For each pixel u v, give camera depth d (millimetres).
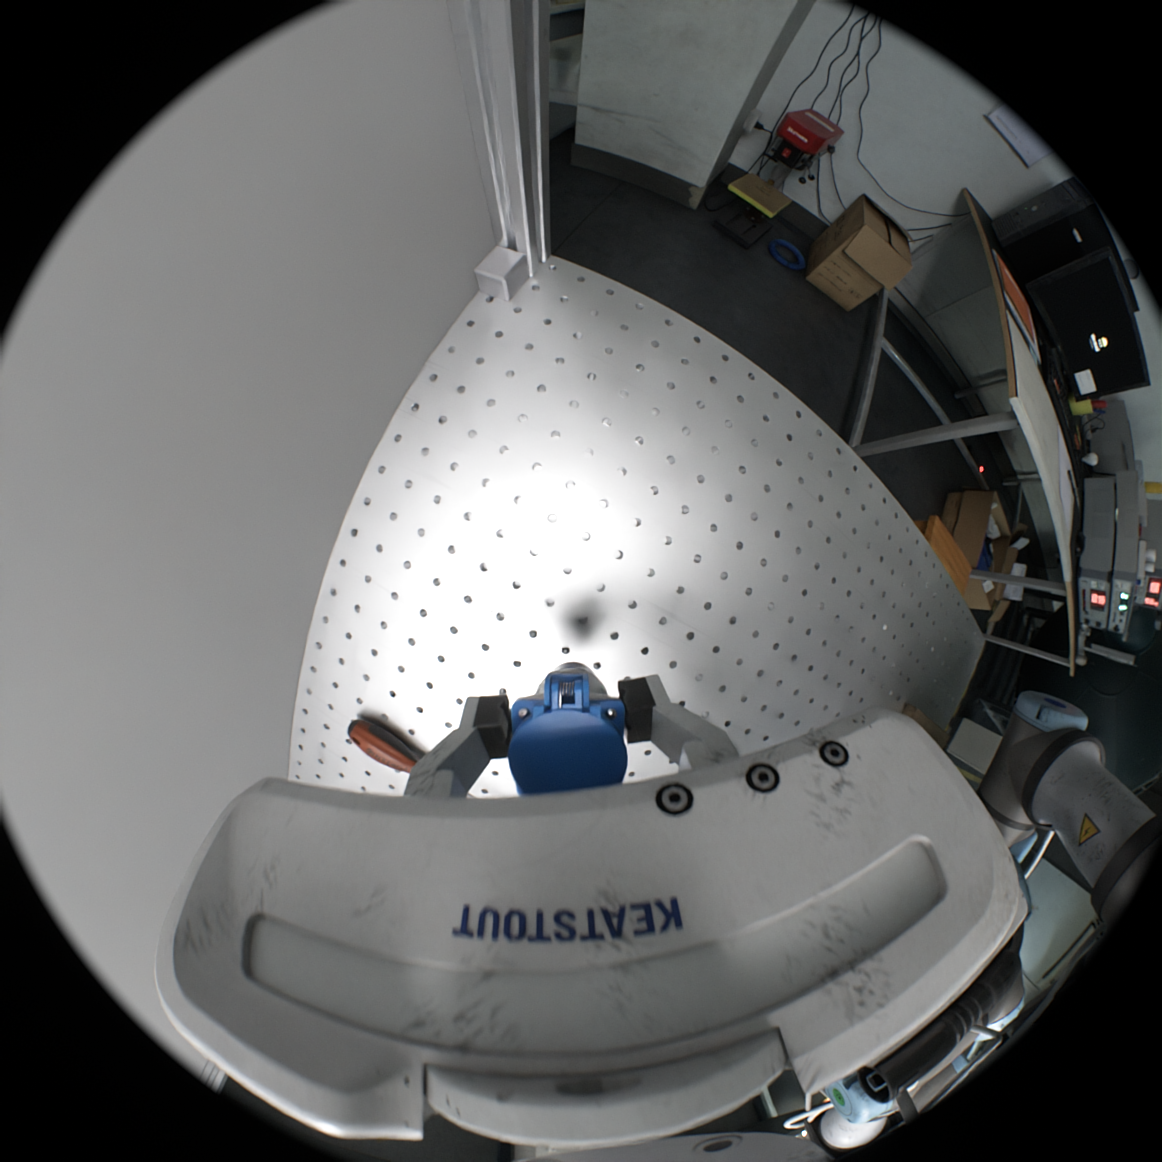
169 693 79
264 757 180
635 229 806
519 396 202
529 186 105
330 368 118
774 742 255
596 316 197
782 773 60
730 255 840
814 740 66
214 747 117
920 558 246
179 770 83
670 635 232
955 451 1022
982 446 1039
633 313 198
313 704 219
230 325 55
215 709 117
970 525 869
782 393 214
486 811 59
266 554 136
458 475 207
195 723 99
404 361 170
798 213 739
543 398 204
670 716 92
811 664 247
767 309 882
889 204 429
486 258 160
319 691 218
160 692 73
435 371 194
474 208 116
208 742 111
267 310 65
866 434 973
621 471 226
